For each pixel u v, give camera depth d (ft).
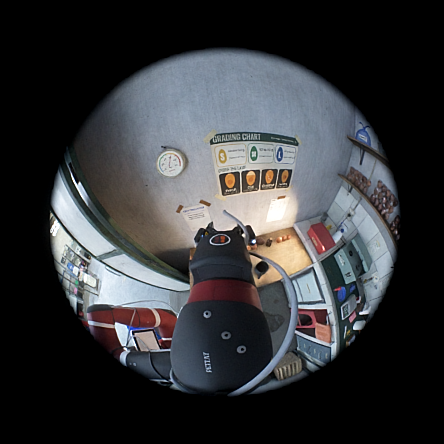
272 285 3.666
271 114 0.679
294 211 2.170
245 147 1.053
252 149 1.078
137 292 3.554
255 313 0.179
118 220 1.463
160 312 0.952
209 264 0.267
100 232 0.563
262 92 0.426
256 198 1.727
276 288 3.527
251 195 1.664
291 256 2.046
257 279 1.859
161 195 1.369
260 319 0.166
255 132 0.896
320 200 2.001
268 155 1.147
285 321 2.332
